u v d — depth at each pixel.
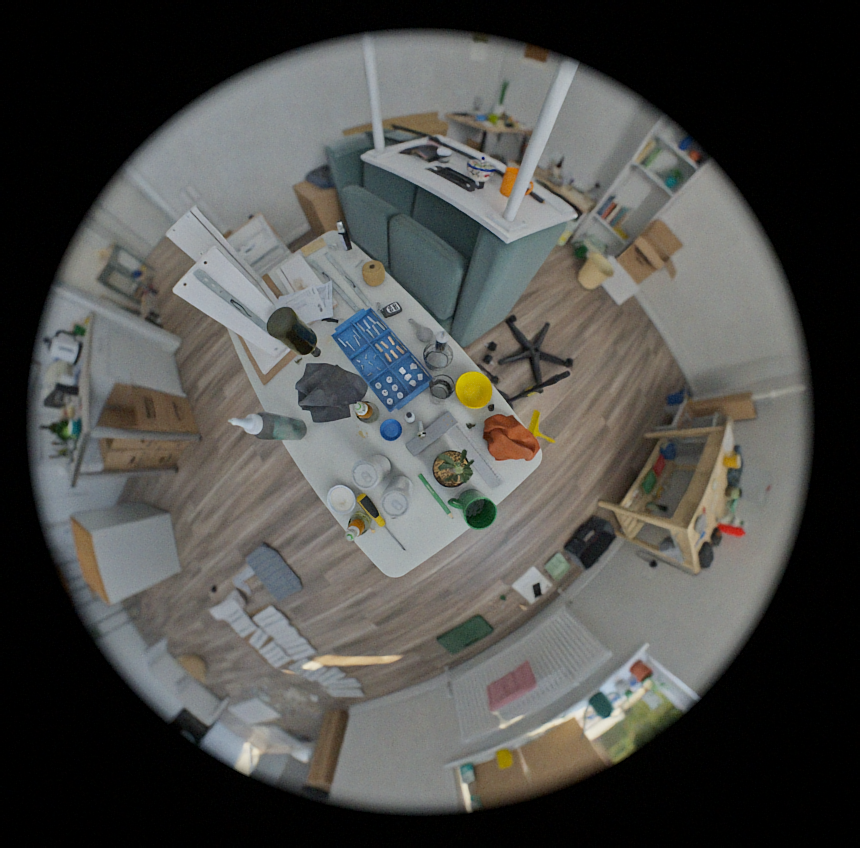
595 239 1.374
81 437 0.358
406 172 0.520
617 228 1.084
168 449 1.097
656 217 0.744
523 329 1.388
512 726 0.484
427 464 0.553
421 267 0.910
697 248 0.652
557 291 1.439
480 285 0.763
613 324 1.426
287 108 0.436
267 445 1.276
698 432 0.812
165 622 0.999
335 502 0.512
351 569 1.201
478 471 0.553
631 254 1.076
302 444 0.553
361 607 1.168
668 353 1.425
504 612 1.173
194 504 1.207
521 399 1.333
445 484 0.475
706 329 0.955
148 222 1.170
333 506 0.509
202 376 1.321
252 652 1.056
